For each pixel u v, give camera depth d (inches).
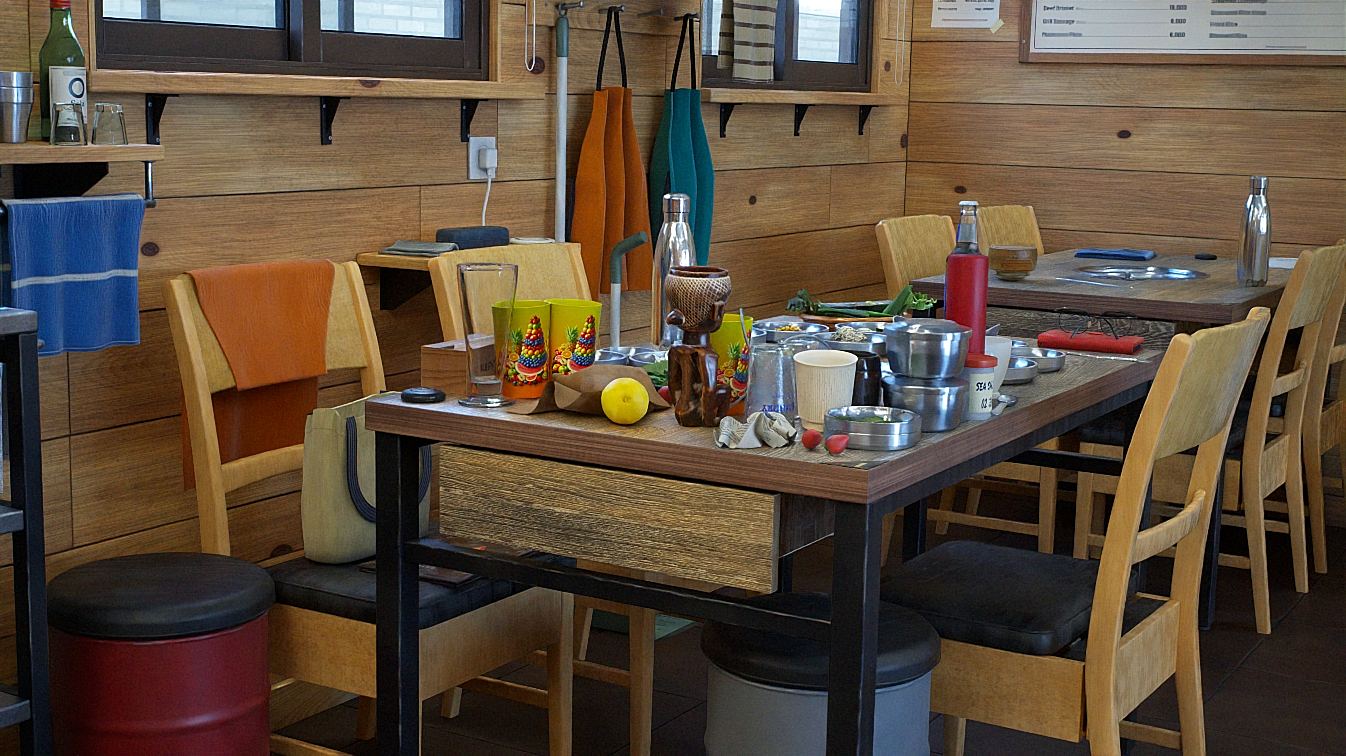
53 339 95.33
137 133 109.78
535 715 127.68
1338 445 190.13
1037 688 96.64
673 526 84.24
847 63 198.28
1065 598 101.59
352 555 105.44
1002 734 126.01
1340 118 185.92
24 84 97.63
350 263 117.70
